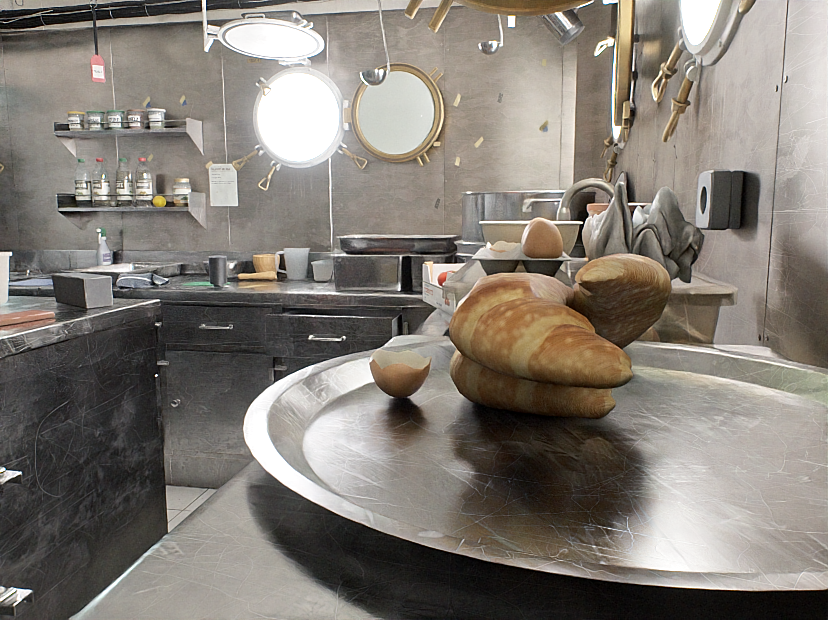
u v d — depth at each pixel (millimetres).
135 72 3403
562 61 3027
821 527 270
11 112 3559
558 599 222
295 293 2730
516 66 3065
